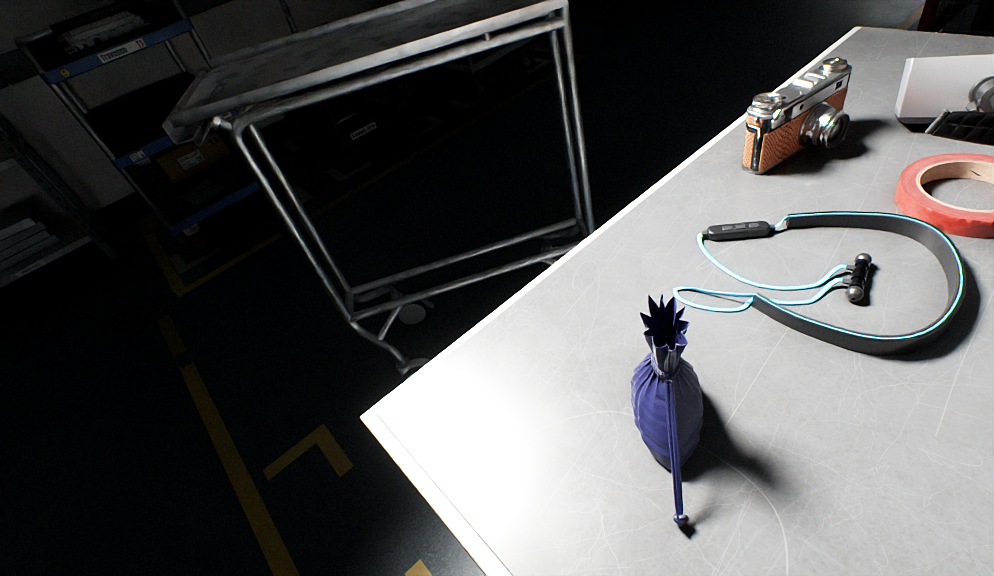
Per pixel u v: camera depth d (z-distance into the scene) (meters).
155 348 1.960
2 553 1.434
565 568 0.318
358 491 1.341
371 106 2.703
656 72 2.783
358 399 1.566
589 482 0.354
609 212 1.975
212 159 2.658
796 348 0.396
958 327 0.380
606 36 3.328
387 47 0.996
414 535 1.225
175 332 2.005
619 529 0.328
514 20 0.935
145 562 1.322
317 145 3.041
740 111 2.308
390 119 2.715
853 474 0.323
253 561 1.263
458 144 2.661
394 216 2.284
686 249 0.501
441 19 1.059
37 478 1.608
